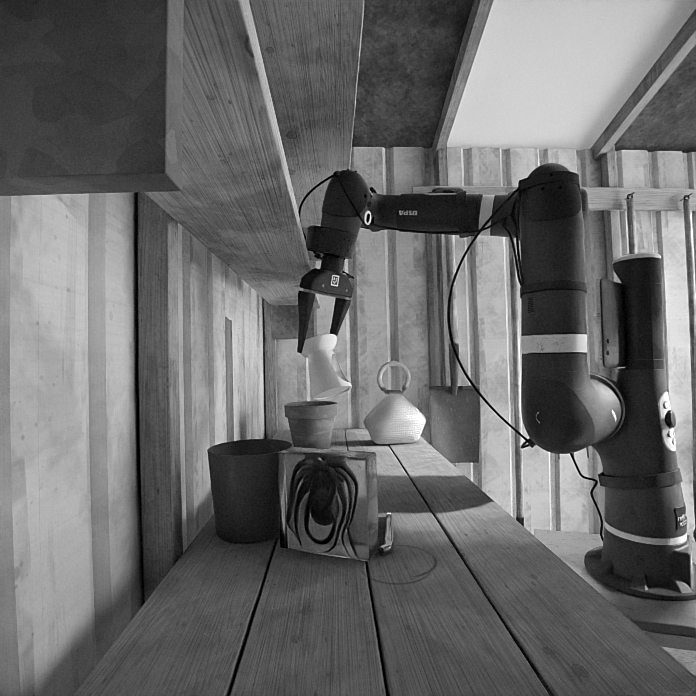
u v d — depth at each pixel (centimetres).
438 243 173.6
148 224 58.2
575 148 180.1
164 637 40.5
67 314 43.0
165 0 17.3
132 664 36.6
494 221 91.7
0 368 34.4
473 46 128.1
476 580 50.9
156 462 57.5
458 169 174.7
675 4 122.0
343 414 170.5
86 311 48.9
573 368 70.5
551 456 174.6
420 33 130.8
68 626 41.2
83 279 45.9
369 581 51.9
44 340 39.3
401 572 52.6
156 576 57.1
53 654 38.7
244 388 129.9
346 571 53.2
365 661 36.8
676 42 130.1
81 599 43.7
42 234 39.2
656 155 178.4
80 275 45.4
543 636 39.4
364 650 38.3
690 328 166.7
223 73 28.9
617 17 126.1
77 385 44.5
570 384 70.4
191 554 58.6
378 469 102.7
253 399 144.1
